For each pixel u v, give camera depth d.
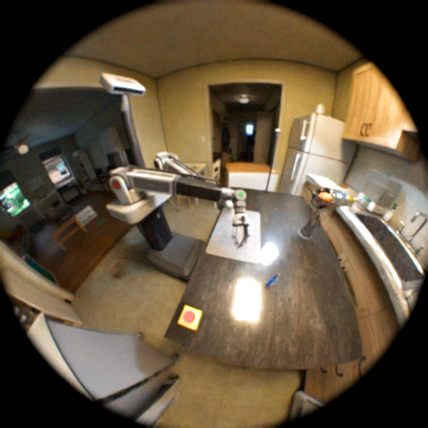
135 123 1.346
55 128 1.311
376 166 0.529
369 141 0.419
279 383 0.345
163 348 0.608
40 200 1.857
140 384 0.175
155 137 1.840
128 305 0.861
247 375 0.442
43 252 1.155
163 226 1.071
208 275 0.500
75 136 2.476
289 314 0.332
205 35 0.521
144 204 0.563
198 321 0.311
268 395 0.287
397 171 0.320
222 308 0.383
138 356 0.363
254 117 4.562
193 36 0.523
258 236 0.674
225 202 0.748
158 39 0.481
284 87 1.057
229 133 4.239
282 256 0.552
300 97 1.075
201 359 0.561
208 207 2.224
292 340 0.254
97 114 1.883
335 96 0.829
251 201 1.006
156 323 0.769
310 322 0.287
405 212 0.275
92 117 1.949
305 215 0.818
